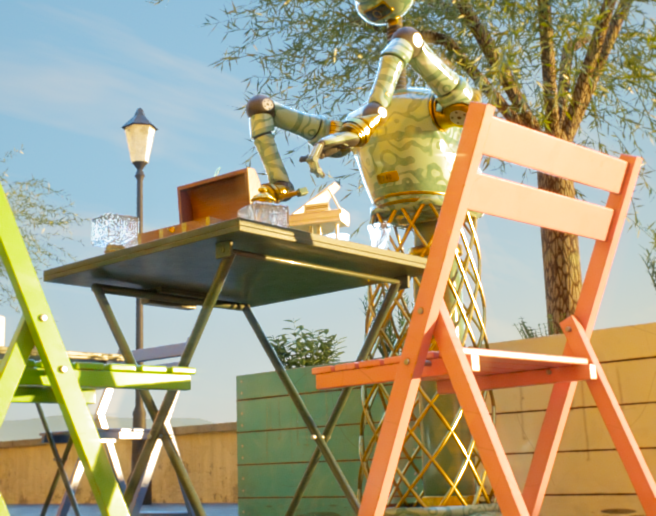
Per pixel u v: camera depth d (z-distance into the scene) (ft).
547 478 6.185
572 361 5.790
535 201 5.476
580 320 6.082
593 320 6.072
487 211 5.242
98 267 6.626
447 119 7.952
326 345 11.750
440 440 8.124
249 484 11.303
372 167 8.155
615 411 5.755
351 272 6.820
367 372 5.613
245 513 11.289
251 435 11.378
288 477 10.907
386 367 5.513
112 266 6.607
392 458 5.206
